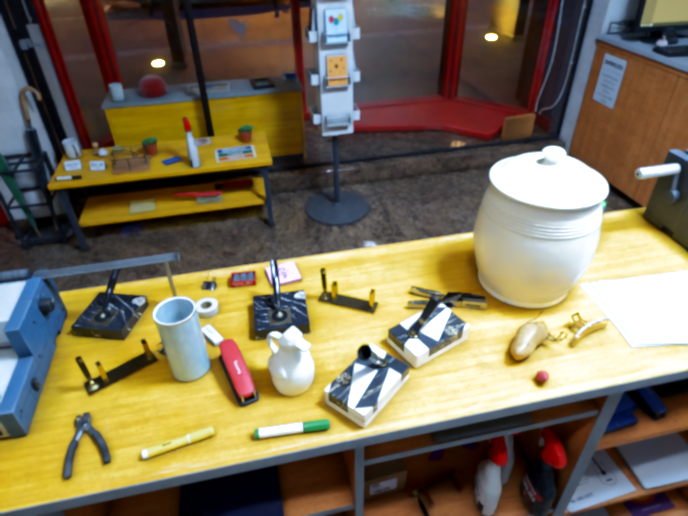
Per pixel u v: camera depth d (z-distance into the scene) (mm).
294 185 3478
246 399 951
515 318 1127
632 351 1040
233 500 1075
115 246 2992
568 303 1164
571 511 1347
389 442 1015
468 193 3419
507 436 1295
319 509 1069
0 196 2776
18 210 3099
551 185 996
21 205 2839
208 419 928
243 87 3351
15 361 961
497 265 1101
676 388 1287
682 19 2959
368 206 3280
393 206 3300
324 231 3075
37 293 1027
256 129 3424
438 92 4638
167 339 928
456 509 1322
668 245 1341
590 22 3331
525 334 1021
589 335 1079
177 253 1112
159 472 844
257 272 1285
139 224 3187
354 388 930
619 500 1378
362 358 904
